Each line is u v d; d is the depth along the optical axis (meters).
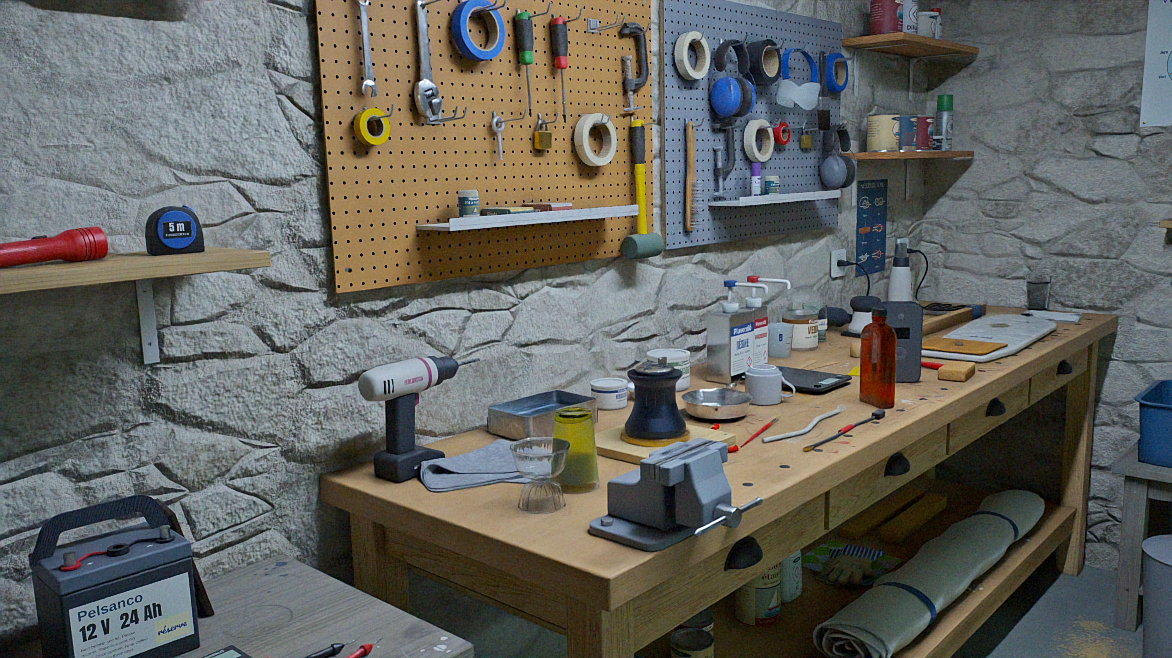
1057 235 3.238
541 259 2.015
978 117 3.356
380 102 1.674
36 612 1.352
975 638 2.843
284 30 1.550
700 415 1.948
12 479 1.312
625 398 2.087
